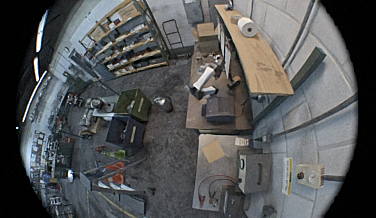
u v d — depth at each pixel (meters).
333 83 0.097
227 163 0.790
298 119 0.285
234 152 0.813
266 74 0.336
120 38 1.870
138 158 1.894
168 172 1.650
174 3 1.432
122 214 1.367
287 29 0.243
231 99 0.815
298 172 0.203
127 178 1.751
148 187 1.591
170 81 2.521
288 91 0.281
